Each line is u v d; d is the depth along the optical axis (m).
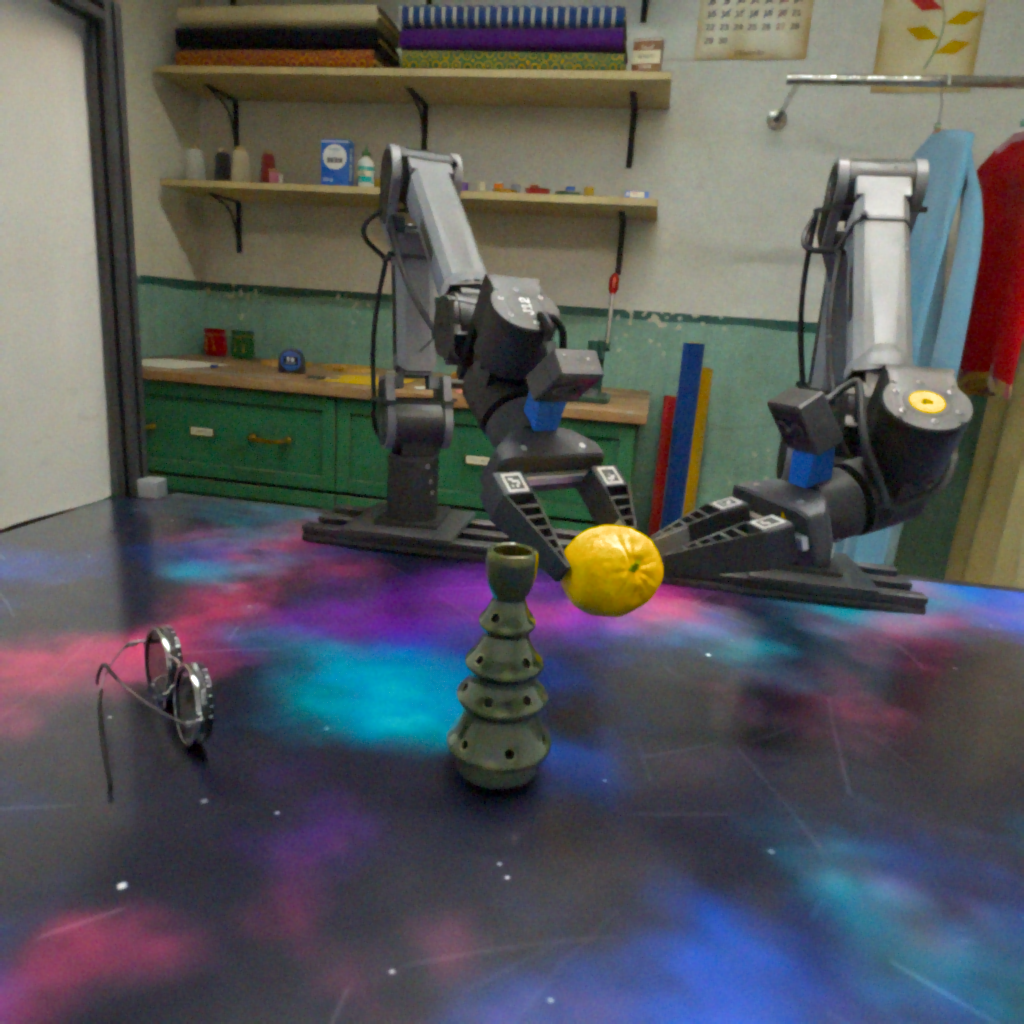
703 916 0.366
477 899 0.366
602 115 2.132
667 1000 0.318
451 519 0.949
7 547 0.811
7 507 0.878
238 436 1.898
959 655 0.701
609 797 0.453
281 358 2.002
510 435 0.571
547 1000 0.314
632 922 0.359
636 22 2.059
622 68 1.891
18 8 0.817
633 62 1.923
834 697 0.601
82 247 0.936
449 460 1.805
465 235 0.740
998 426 1.969
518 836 0.413
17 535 0.852
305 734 0.497
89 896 0.352
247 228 2.412
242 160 2.154
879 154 2.024
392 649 0.631
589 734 0.521
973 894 0.393
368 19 1.969
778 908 0.374
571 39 1.889
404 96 2.147
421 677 0.586
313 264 2.399
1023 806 0.473
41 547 0.818
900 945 0.356
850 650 0.695
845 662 0.668
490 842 0.407
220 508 1.020
